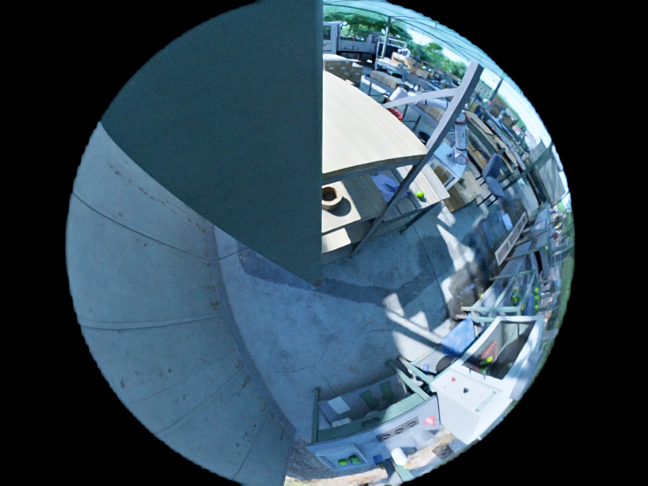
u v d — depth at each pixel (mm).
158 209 844
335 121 364
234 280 1601
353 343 1429
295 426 1093
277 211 112
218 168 56
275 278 1611
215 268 1550
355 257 1664
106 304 234
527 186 2292
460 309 1462
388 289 1571
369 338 1439
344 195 703
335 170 314
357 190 711
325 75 502
